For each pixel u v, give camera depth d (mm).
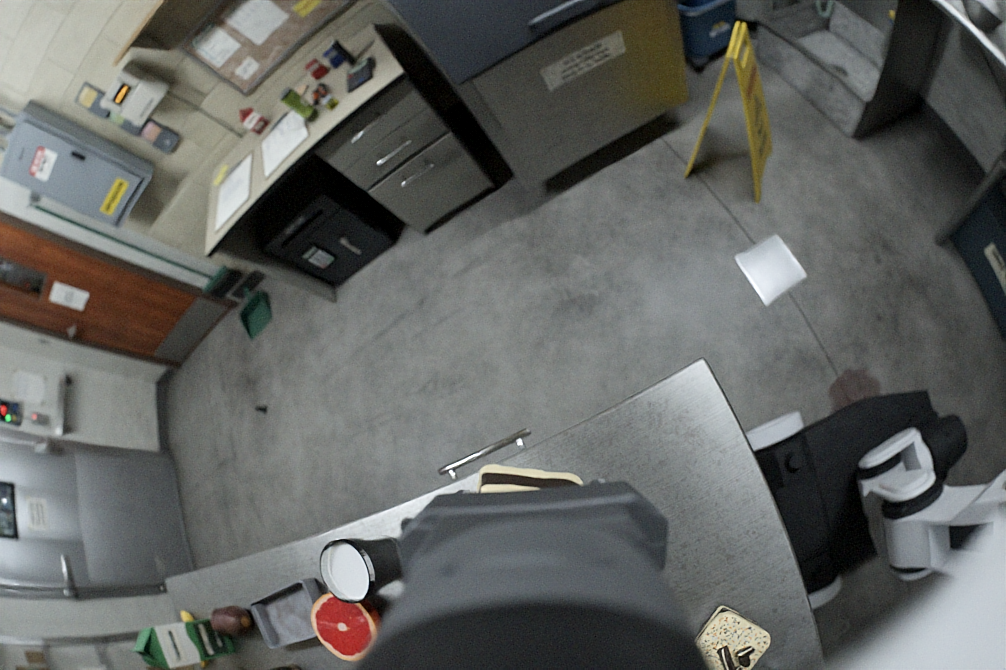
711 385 385
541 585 68
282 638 561
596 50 942
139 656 1418
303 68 1334
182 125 1279
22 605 882
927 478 351
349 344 1859
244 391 2193
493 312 1555
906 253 846
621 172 1440
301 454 1856
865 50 864
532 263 1527
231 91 1270
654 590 73
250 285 2355
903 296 843
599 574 73
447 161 1431
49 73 666
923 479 356
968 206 515
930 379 742
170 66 1020
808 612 265
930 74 574
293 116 1256
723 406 374
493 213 1662
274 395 2045
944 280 741
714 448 369
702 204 1269
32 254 1244
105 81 887
